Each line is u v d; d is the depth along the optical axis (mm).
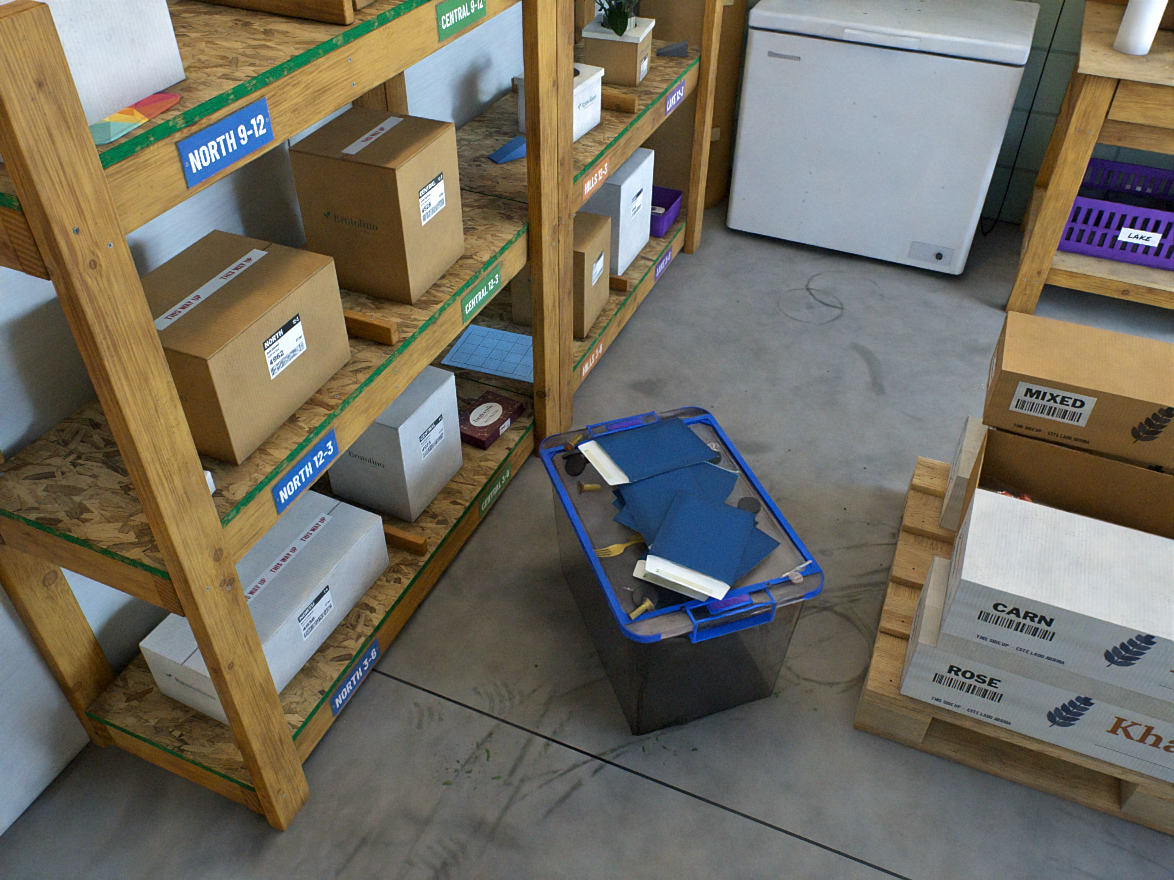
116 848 1854
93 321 1121
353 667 2054
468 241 2196
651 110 2886
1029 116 3576
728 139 3814
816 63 3240
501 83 2933
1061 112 3513
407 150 1854
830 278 3536
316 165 1854
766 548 1922
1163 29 3082
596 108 2687
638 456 2099
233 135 1304
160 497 1305
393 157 1829
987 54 3014
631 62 2910
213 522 1424
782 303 3399
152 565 1428
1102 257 3270
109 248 1115
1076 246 3281
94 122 1176
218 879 1811
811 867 1845
